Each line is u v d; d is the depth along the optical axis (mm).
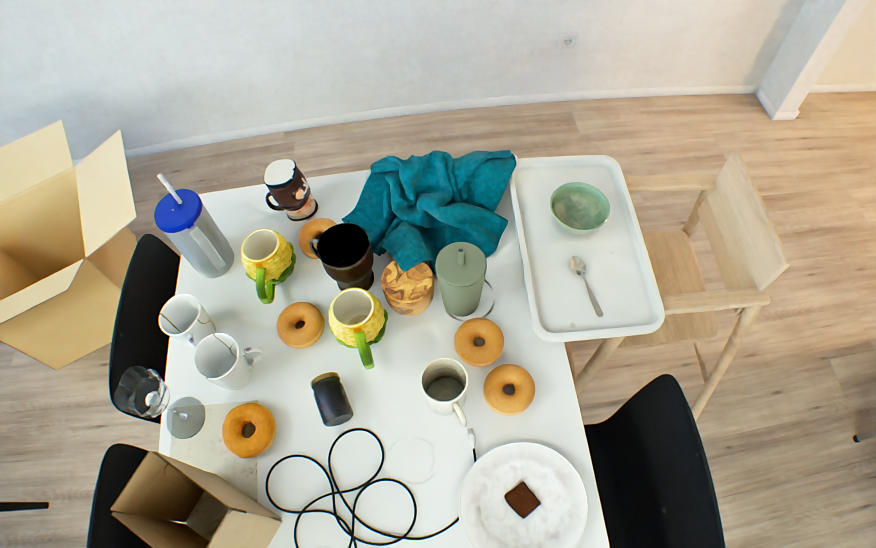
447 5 1876
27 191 1596
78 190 1578
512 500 842
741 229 1054
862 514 1471
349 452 894
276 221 1138
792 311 1838
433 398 936
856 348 1757
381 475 875
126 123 2097
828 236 2006
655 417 956
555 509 838
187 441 899
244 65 1967
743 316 1070
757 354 1758
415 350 988
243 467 878
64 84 1853
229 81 2022
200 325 926
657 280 1272
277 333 1006
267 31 1851
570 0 1911
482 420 921
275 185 1018
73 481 1550
